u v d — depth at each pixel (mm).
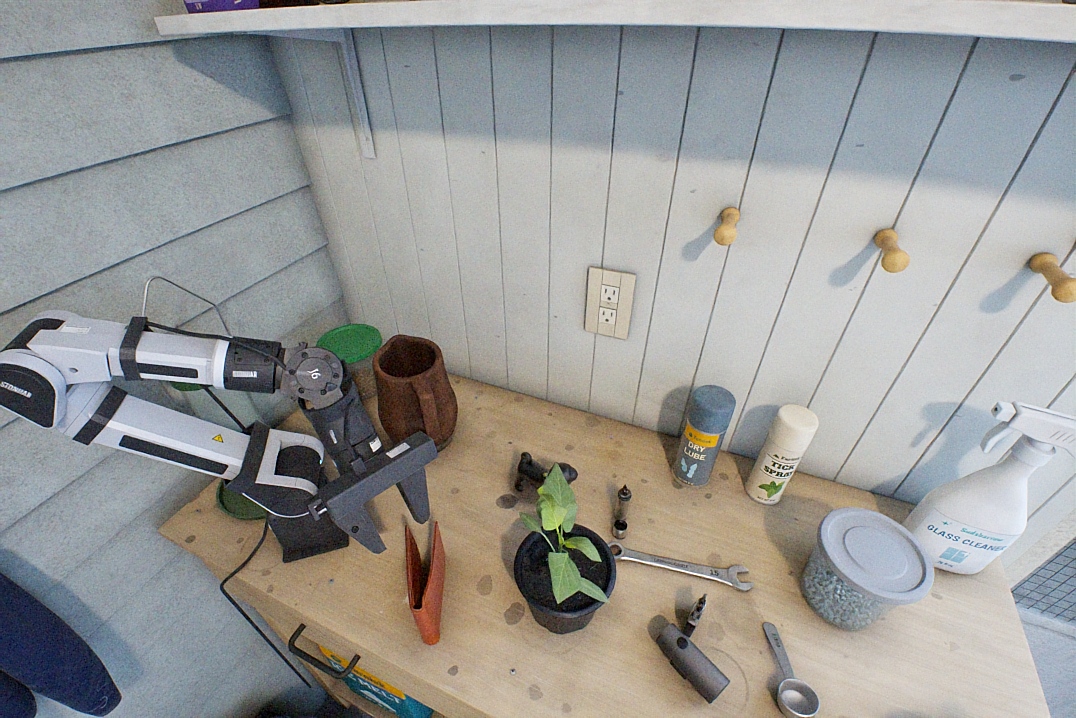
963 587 598
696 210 593
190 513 712
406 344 772
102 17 506
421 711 1029
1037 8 252
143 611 733
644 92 539
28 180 485
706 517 694
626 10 337
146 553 715
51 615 547
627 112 559
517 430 843
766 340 655
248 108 691
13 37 445
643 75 530
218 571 712
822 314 602
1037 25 256
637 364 771
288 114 763
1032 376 539
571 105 580
